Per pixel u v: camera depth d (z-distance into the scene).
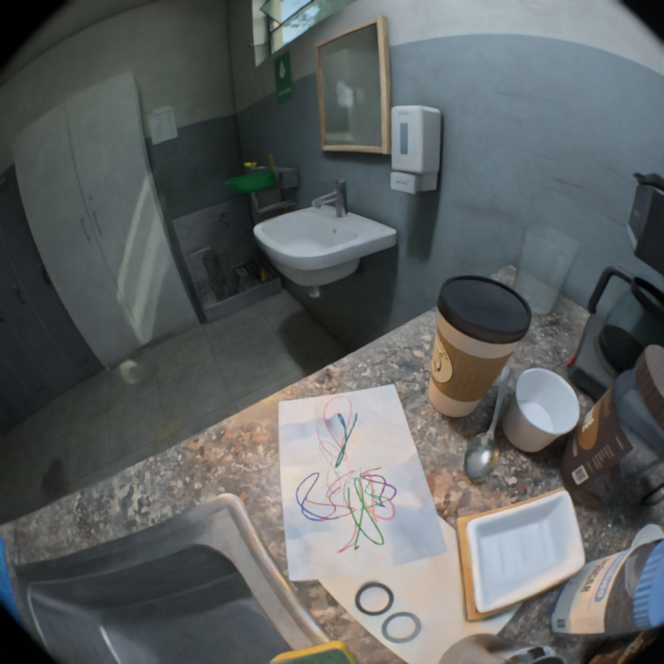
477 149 0.505
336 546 0.202
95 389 1.467
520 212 0.501
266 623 0.224
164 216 1.759
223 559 0.239
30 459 0.896
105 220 1.115
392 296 1.081
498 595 0.120
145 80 0.973
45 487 0.795
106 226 1.138
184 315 1.813
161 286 1.590
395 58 0.497
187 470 0.257
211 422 1.316
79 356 1.433
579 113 0.251
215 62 1.194
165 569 0.189
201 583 0.255
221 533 0.205
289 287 2.152
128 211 1.190
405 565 0.183
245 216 2.188
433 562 0.181
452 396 0.271
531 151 0.397
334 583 0.174
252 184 1.112
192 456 0.272
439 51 0.393
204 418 1.333
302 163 1.185
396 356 0.380
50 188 0.733
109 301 1.378
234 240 2.253
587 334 0.331
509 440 0.265
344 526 0.217
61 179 0.763
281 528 0.216
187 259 2.074
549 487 0.212
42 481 0.817
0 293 0.733
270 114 1.201
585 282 0.427
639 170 0.206
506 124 0.406
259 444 0.287
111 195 1.061
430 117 0.504
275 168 1.114
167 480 0.245
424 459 0.265
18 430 1.038
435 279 0.844
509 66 0.299
